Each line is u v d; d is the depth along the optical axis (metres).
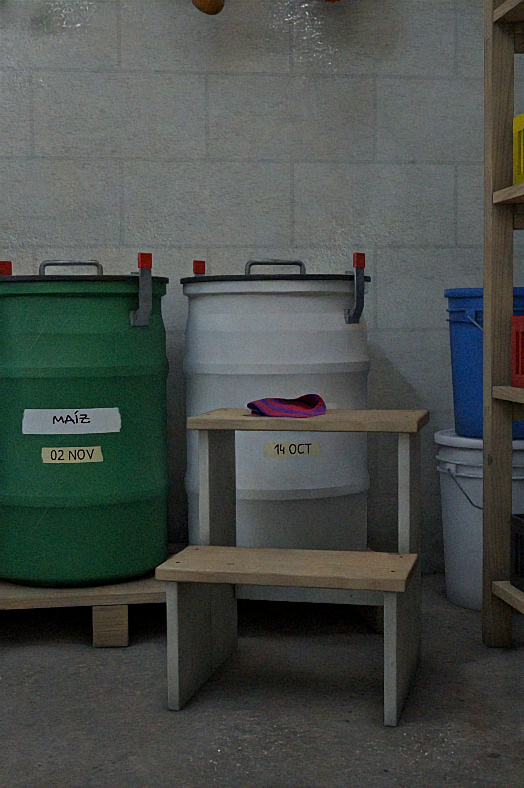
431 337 2.781
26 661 2.126
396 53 2.725
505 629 2.185
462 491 2.421
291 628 2.336
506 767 1.604
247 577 1.795
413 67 2.733
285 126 2.697
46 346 2.206
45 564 2.236
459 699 1.892
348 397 2.340
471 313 2.425
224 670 2.060
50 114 2.617
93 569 2.245
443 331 2.784
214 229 2.688
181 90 2.656
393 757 1.644
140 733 1.750
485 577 2.199
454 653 2.151
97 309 2.225
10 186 2.613
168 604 1.839
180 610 1.849
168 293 2.681
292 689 1.951
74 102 2.623
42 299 2.209
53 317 2.209
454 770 1.595
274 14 2.677
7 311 2.238
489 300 2.148
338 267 2.736
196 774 1.590
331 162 2.718
